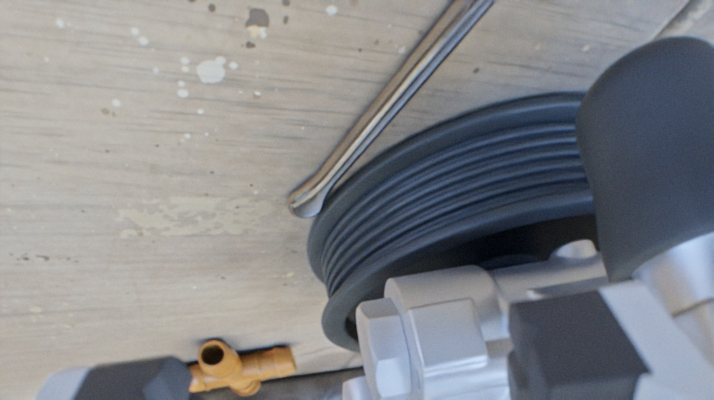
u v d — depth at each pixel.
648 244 0.077
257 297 0.203
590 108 0.085
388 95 0.106
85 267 0.154
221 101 0.103
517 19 0.099
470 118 0.120
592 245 0.123
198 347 0.246
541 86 0.119
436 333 0.102
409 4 0.091
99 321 0.193
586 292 0.056
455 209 0.124
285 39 0.092
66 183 0.117
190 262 0.164
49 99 0.094
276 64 0.097
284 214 0.148
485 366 0.105
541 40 0.105
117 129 0.104
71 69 0.089
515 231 0.144
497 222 0.118
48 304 0.172
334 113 0.113
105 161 0.113
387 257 0.127
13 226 0.128
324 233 0.156
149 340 0.223
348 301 0.147
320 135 0.119
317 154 0.125
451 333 0.103
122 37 0.085
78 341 0.208
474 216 0.117
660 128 0.077
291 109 0.109
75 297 0.171
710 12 0.107
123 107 0.099
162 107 0.101
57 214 0.127
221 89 0.100
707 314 0.072
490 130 0.124
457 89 0.114
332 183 0.131
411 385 0.116
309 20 0.090
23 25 0.080
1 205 0.119
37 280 0.155
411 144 0.124
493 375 0.106
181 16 0.084
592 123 0.085
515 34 0.102
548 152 0.122
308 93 0.106
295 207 0.138
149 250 0.152
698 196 0.073
